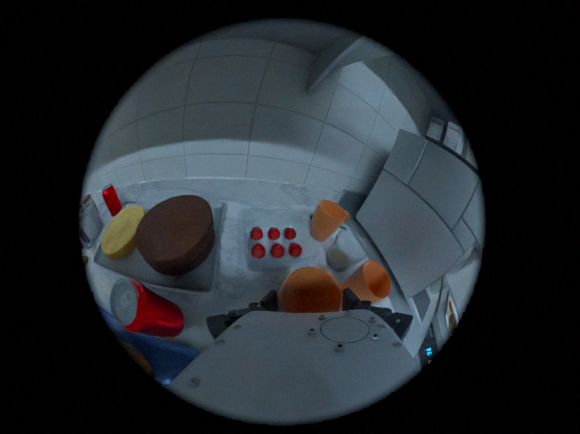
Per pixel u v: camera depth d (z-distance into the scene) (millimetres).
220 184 334
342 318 56
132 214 180
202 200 256
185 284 166
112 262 88
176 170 272
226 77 138
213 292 166
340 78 165
